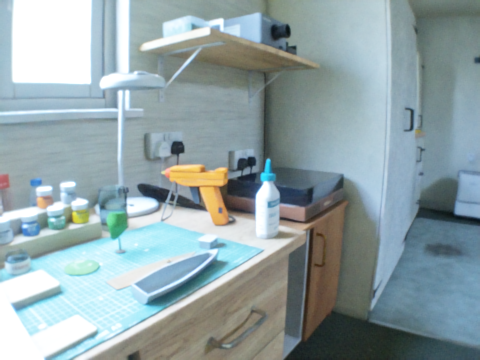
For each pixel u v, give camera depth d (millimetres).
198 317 498
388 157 1377
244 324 612
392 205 1590
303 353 1329
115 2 1026
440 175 3397
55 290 440
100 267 536
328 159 1550
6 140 750
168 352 451
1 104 790
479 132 3064
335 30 1420
